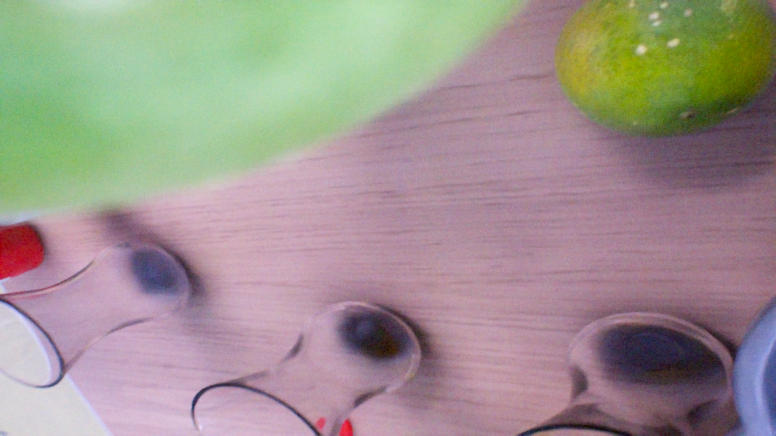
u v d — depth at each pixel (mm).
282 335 350
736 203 220
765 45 161
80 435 500
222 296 356
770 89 201
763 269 227
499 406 308
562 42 181
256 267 334
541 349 282
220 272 347
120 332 414
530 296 272
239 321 360
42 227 397
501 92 237
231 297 353
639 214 236
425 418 333
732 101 167
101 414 474
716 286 237
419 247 285
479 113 244
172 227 347
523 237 261
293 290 330
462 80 241
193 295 366
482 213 264
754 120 207
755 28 160
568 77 181
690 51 158
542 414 299
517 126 240
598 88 172
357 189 284
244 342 366
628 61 164
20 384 503
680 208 229
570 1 213
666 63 160
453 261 280
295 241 314
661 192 229
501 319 284
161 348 403
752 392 145
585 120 229
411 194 274
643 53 161
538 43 224
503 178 253
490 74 236
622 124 179
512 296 276
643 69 163
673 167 224
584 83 175
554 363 283
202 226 337
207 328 374
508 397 303
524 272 268
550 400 293
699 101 165
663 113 169
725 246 229
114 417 468
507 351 291
